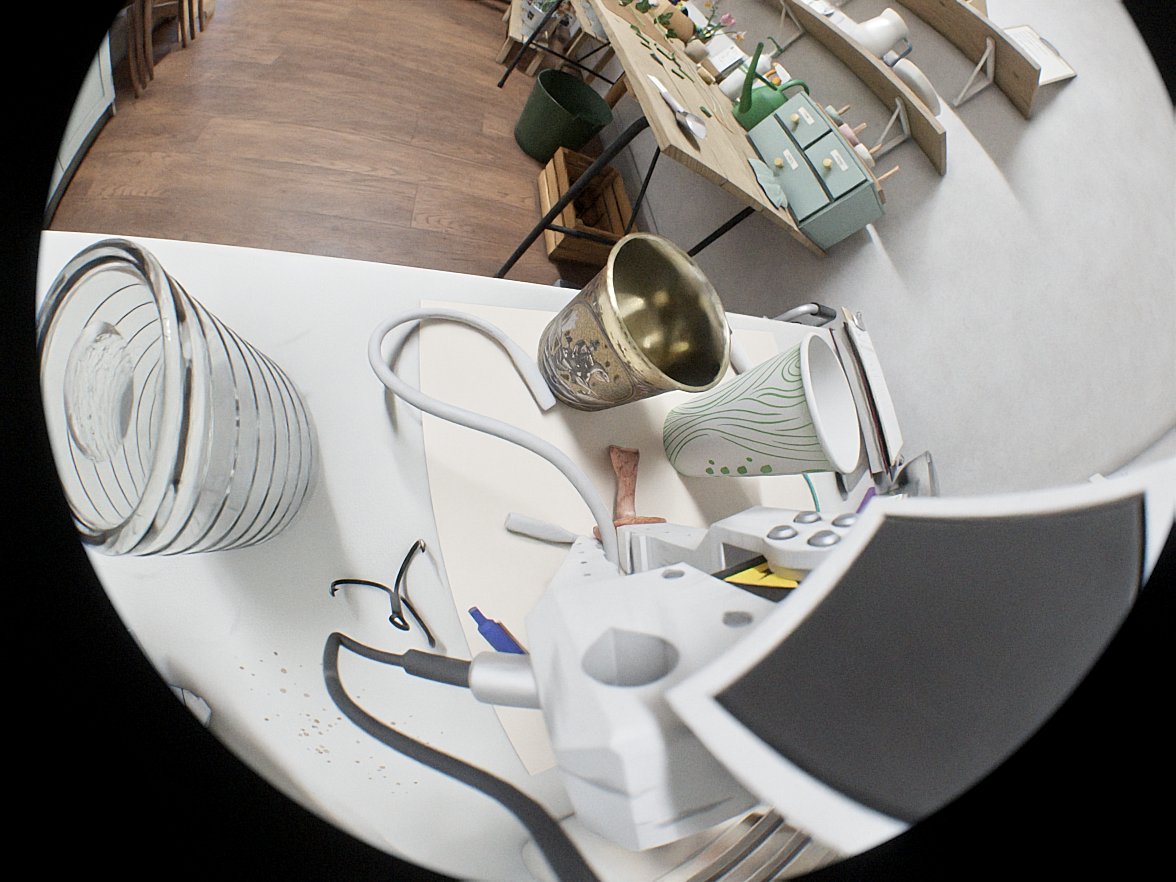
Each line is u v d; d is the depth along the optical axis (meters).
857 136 0.796
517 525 0.129
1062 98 0.241
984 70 0.424
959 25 0.389
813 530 0.052
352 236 0.758
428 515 0.113
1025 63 0.244
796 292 0.957
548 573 0.131
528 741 0.072
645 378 0.128
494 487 0.137
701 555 0.070
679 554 0.079
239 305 0.087
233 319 0.083
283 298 0.104
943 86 0.553
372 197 0.836
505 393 0.161
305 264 0.116
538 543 0.136
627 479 0.165
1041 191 0.374
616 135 1.718
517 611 0.113
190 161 0.383
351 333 0.123
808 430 0.133
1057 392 0.339
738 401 0.171
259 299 0.095
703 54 0.957
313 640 0.052
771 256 1.030
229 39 0.448
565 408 0.180
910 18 0.572
